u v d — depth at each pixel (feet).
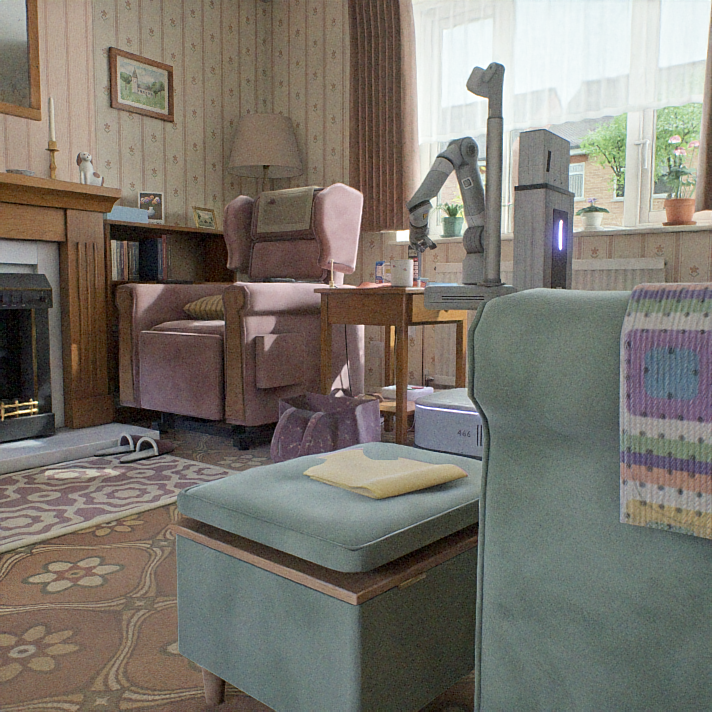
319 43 12.554
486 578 2.128
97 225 9.277
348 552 2.508
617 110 9.605
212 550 3.047
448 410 7.327
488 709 2.142
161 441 8.279
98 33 10.595
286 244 10.270
